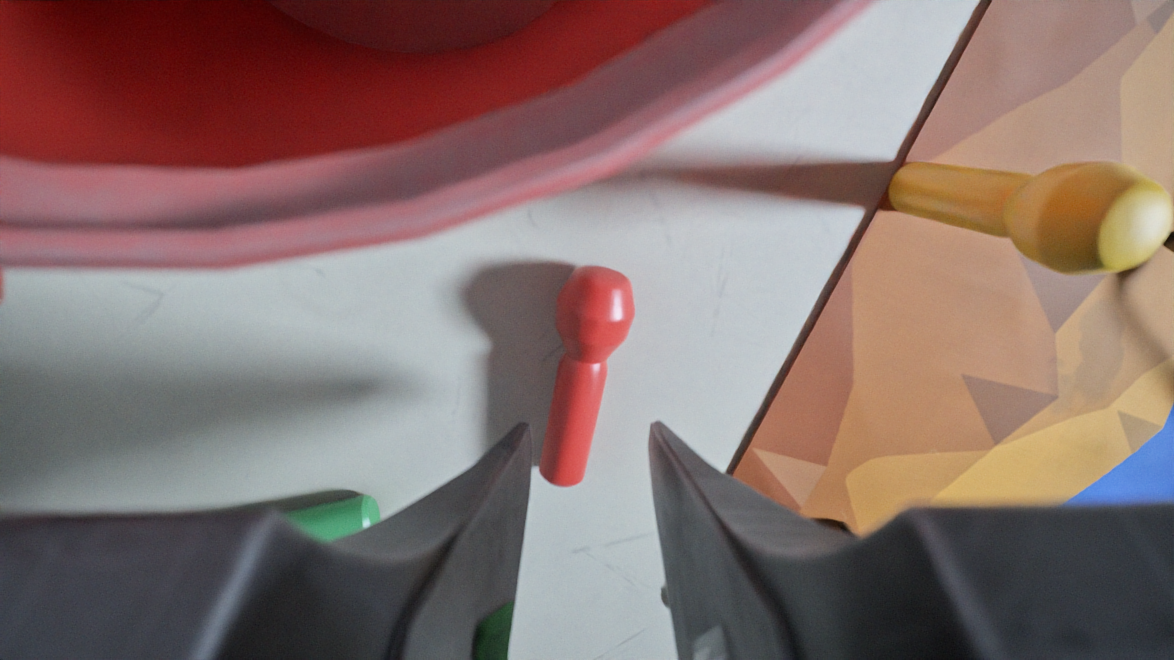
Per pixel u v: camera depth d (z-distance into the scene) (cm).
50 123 5.4
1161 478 22.1
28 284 16.3
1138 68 16.8
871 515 21.4
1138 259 11.1
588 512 20.5
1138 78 16.9
